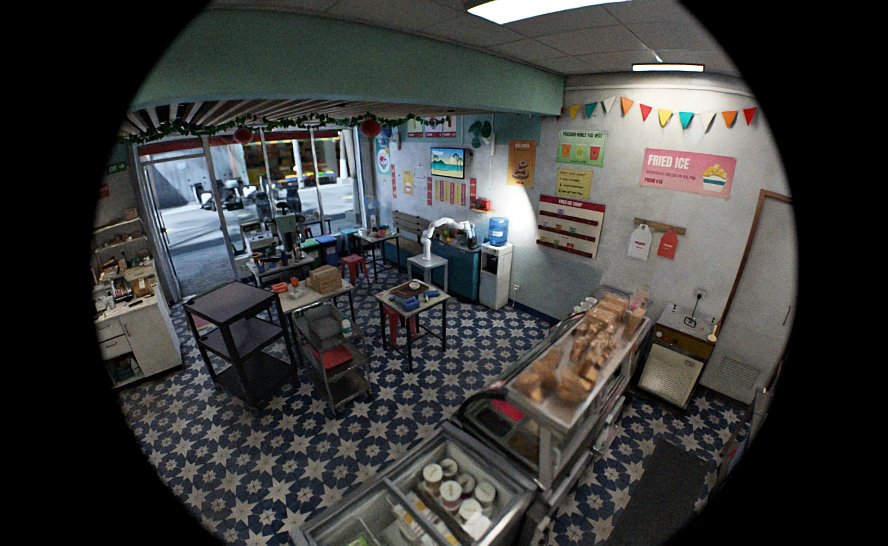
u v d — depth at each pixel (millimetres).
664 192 2763
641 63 2311
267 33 1308
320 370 2660
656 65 2234
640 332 1874
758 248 2328
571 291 3802
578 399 1403
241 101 1891
